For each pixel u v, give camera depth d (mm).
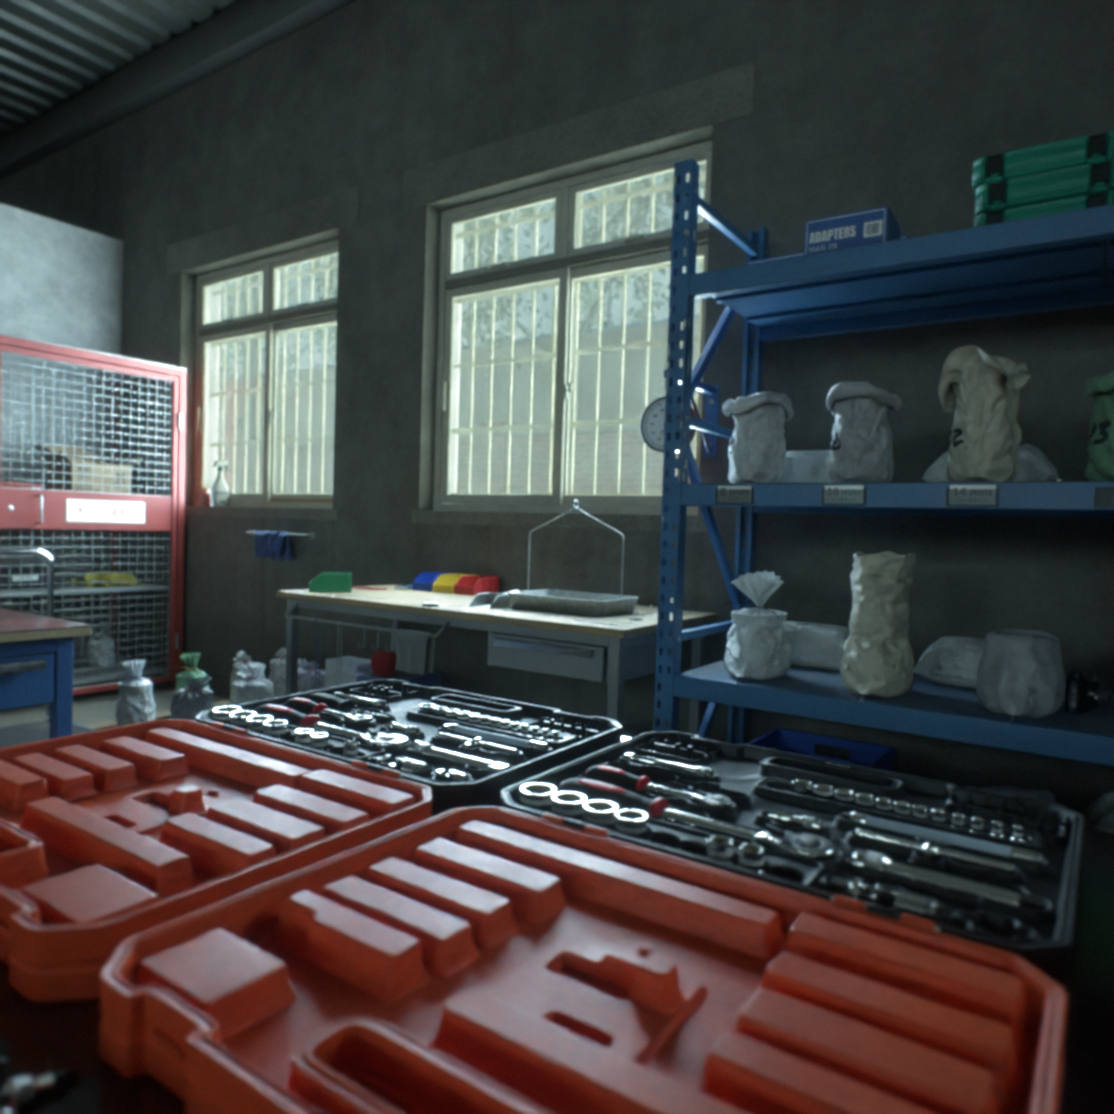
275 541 4222
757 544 2811
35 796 722
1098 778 2258
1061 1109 407
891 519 2559
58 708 2034
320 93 4082
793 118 2719
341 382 4021
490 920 510
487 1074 384
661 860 595
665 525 2265
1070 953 486
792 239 2727
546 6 3287
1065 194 1770
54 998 466
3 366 4662
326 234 4105
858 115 2600
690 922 534
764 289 2232
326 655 4113
